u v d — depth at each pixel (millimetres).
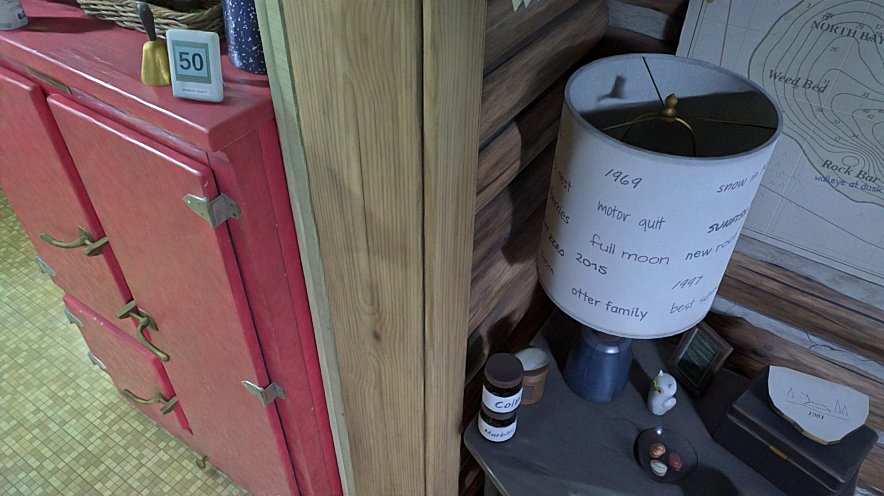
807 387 1089
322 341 1175
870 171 1029
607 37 1180
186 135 831
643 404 1249
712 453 1174
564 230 958
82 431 1913
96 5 1006
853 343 1239
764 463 1119
